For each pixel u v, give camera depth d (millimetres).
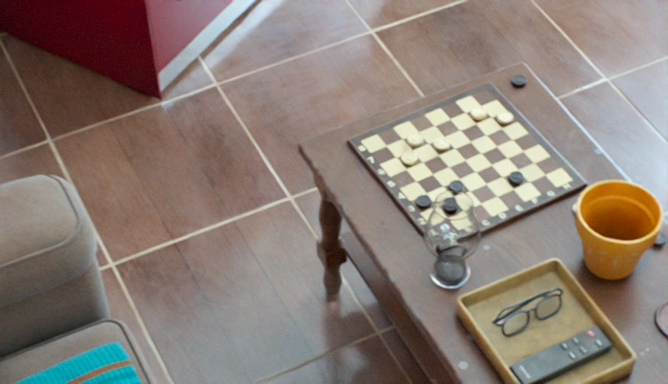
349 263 2878
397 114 2579
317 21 3421
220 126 3167
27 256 2122
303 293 2824
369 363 2700
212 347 2732
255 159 3092
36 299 2187
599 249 2211
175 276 2860
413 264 2325
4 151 3121
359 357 2710
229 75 3288
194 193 3023
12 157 3108
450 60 3312
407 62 3310
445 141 2499
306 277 2853
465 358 2189
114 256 2901
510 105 2573
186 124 3173
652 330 2222
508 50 3334
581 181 2436
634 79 3256
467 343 2210
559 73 3274
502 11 3436
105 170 3075
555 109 2581
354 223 2393
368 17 3428
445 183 2437
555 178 2442
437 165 2468
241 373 2688
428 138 2516
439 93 2617
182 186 3038
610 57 3311
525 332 2216
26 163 3094
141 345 2739
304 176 3053
